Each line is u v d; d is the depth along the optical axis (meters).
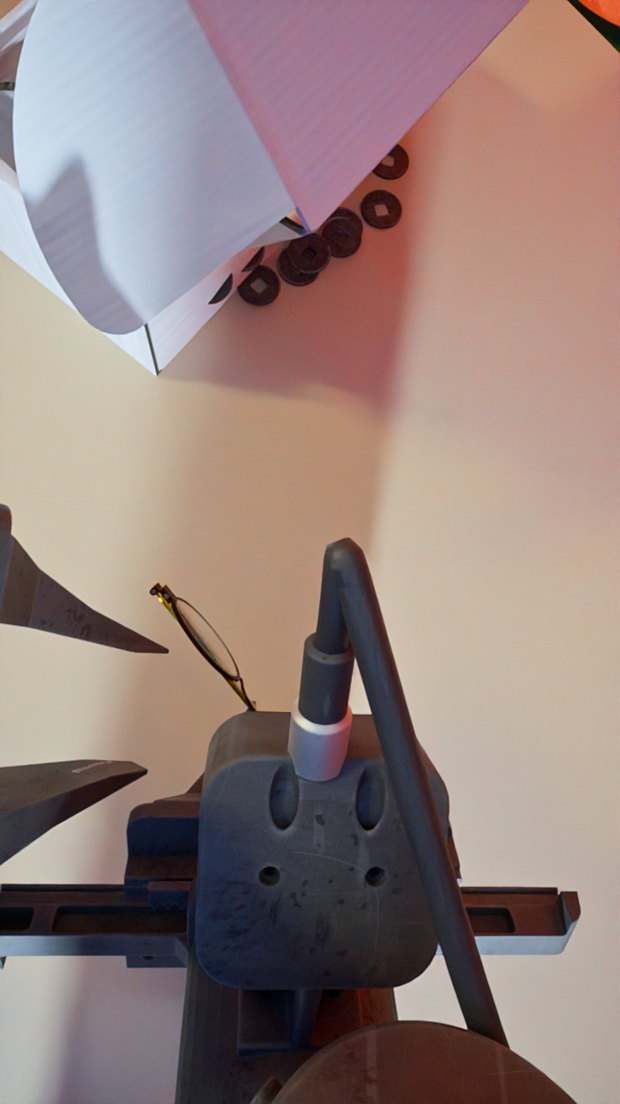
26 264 0.424
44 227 0.215
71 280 0.228
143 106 0.195
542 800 0.412
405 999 0.385
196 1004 0.177
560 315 0.469
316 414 0.439
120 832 0.386
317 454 0.435
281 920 0.134
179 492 0.422
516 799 0.410
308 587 0.420
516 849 0.405
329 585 0.109
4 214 0.376
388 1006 0.179
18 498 0.412
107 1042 0.367
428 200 0.474
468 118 0.488
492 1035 0.118
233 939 0.134
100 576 0.409
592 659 0.430
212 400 0.434
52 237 0.218
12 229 0.388
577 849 0.409
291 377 0.442
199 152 0.205
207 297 0.416
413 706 0.414
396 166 0.473
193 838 0.209
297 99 0.208
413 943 0.136
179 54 0.188
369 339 0.452
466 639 0.424
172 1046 0.370
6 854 0.195
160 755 0.395
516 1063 0.109
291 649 0.412
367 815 0.135
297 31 0.201
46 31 0.181
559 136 0.493
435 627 0.423
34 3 0.363
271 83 0.201
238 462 0.429
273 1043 0.157
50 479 0.416
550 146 0.491
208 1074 0.160
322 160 0.220
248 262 0.432
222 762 0.131
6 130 0.236
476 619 0.427
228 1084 0.155
